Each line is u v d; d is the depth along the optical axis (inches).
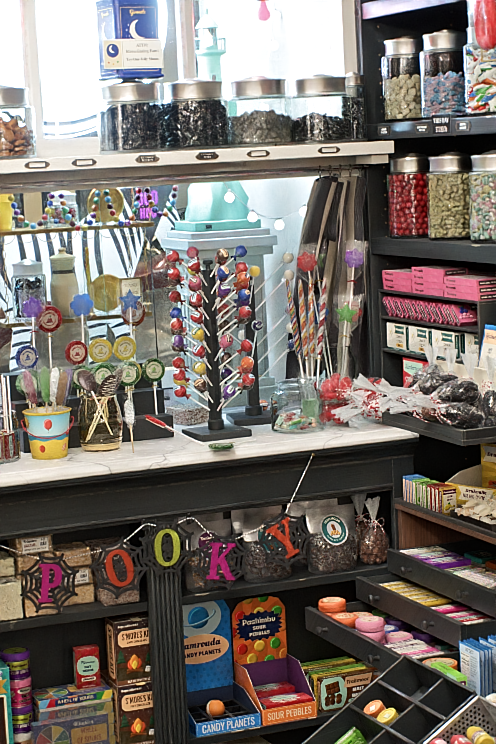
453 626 157.97
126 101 171.11
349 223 184.18
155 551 170.13
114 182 173.30
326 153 175.17
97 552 172.07
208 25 202.16
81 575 171.61
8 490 163.39
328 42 194.32
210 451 170.87
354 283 186.00
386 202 185.08
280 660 185.58
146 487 169.58
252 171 178.44
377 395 166.82
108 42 167.35
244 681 181.38
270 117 173.57
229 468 171.80
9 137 164.24
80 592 171.83
